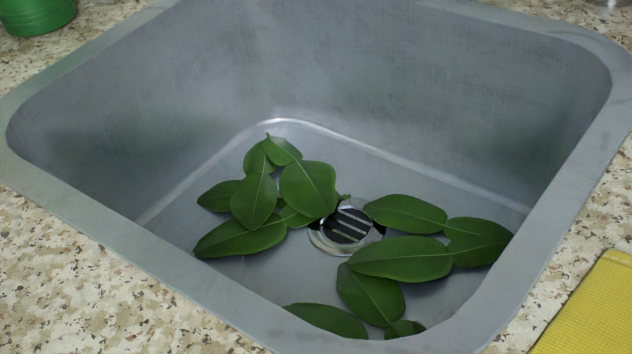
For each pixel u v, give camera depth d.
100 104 0.461
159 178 0.525
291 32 0.536
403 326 0.420
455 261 0.448
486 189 0.498
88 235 0.320
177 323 0.276
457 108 0.474
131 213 0.513
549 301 0.263
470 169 0.499
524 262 0.277
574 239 0.284
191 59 0.515
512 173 0.476
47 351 0.273
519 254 0.280
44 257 0.313
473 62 0.445
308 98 0.569
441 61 0.460
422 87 0.484
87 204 0.335
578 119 0.410
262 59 0.557
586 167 0.313
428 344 0.253
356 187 0.521
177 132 0.526
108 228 0.321
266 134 0.580
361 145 0.556
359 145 0.556
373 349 0.255
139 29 0.469
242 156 0.566
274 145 0.559
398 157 0.537
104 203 0.489
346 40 0.505
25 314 0.289
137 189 0.510
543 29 0.404
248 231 0.490
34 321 0.286
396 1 0.456
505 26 0.415
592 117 0.393
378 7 0.469
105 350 0.271
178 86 0.513
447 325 0.259
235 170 0.553
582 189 0.303
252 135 0.585
